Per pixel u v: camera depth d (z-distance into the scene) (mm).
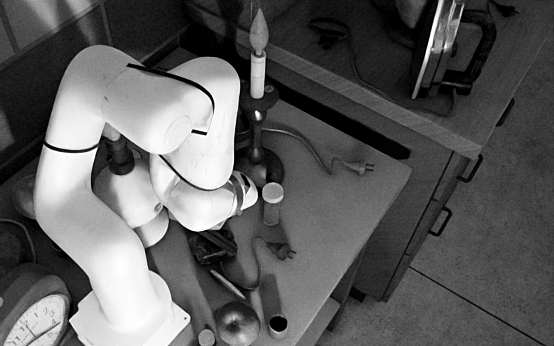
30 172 1068
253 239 994
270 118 1194
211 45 1356
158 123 579
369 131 1223
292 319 908
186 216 796
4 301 707
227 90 645
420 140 1149
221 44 1331
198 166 720
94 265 665
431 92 1102
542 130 2334
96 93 608
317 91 1238
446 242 1955
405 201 1307
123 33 1171
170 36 1318
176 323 888
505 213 2049
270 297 931
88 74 613
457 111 1097
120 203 866
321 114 1282
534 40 1258
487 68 1186
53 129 658
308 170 1109
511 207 2068
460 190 2106
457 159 1127
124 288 707
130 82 596
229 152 731
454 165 1143
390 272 1549
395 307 1788
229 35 1260
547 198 2104
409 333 1734
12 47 945
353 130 1252
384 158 1140
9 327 701
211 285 939
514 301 1822
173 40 1338
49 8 970
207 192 797
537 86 2511
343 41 1216
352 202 1065
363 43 1216
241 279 949
